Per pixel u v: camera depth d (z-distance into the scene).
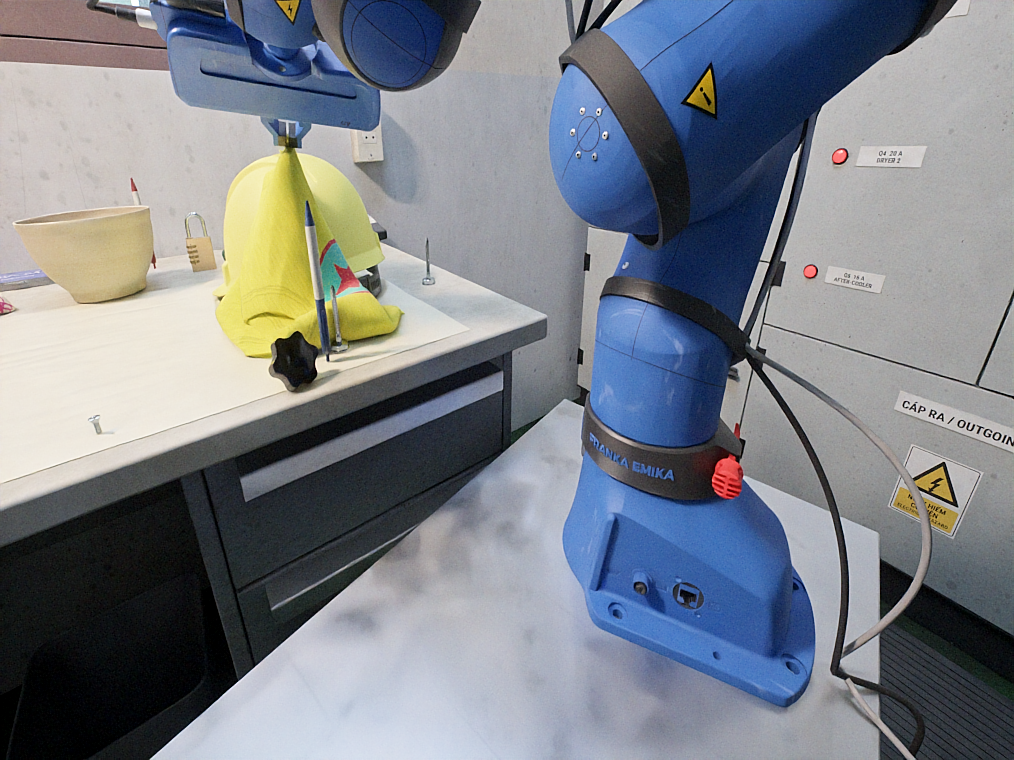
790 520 0.469
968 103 0.811
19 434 0.365
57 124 0.780
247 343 0.485
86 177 0.819
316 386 0.424
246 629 0.485
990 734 0.841
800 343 1.115
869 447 1.040
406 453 0.553
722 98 0.214
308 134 1.023
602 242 1.577
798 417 1.154
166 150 0.877
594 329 1.694
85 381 0.443
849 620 0.374
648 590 0.356
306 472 0.439
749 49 0.209
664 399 0.325
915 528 1.001
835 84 0.219
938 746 0.833
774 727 0.309
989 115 0.793
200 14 0.369
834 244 1.016
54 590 0.966
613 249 1.543
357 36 0.266
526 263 1.551
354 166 1.106
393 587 0.412
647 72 0.213
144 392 0.420
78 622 1.010
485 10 1.203
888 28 0.205
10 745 0.598
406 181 1.201
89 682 0.769
